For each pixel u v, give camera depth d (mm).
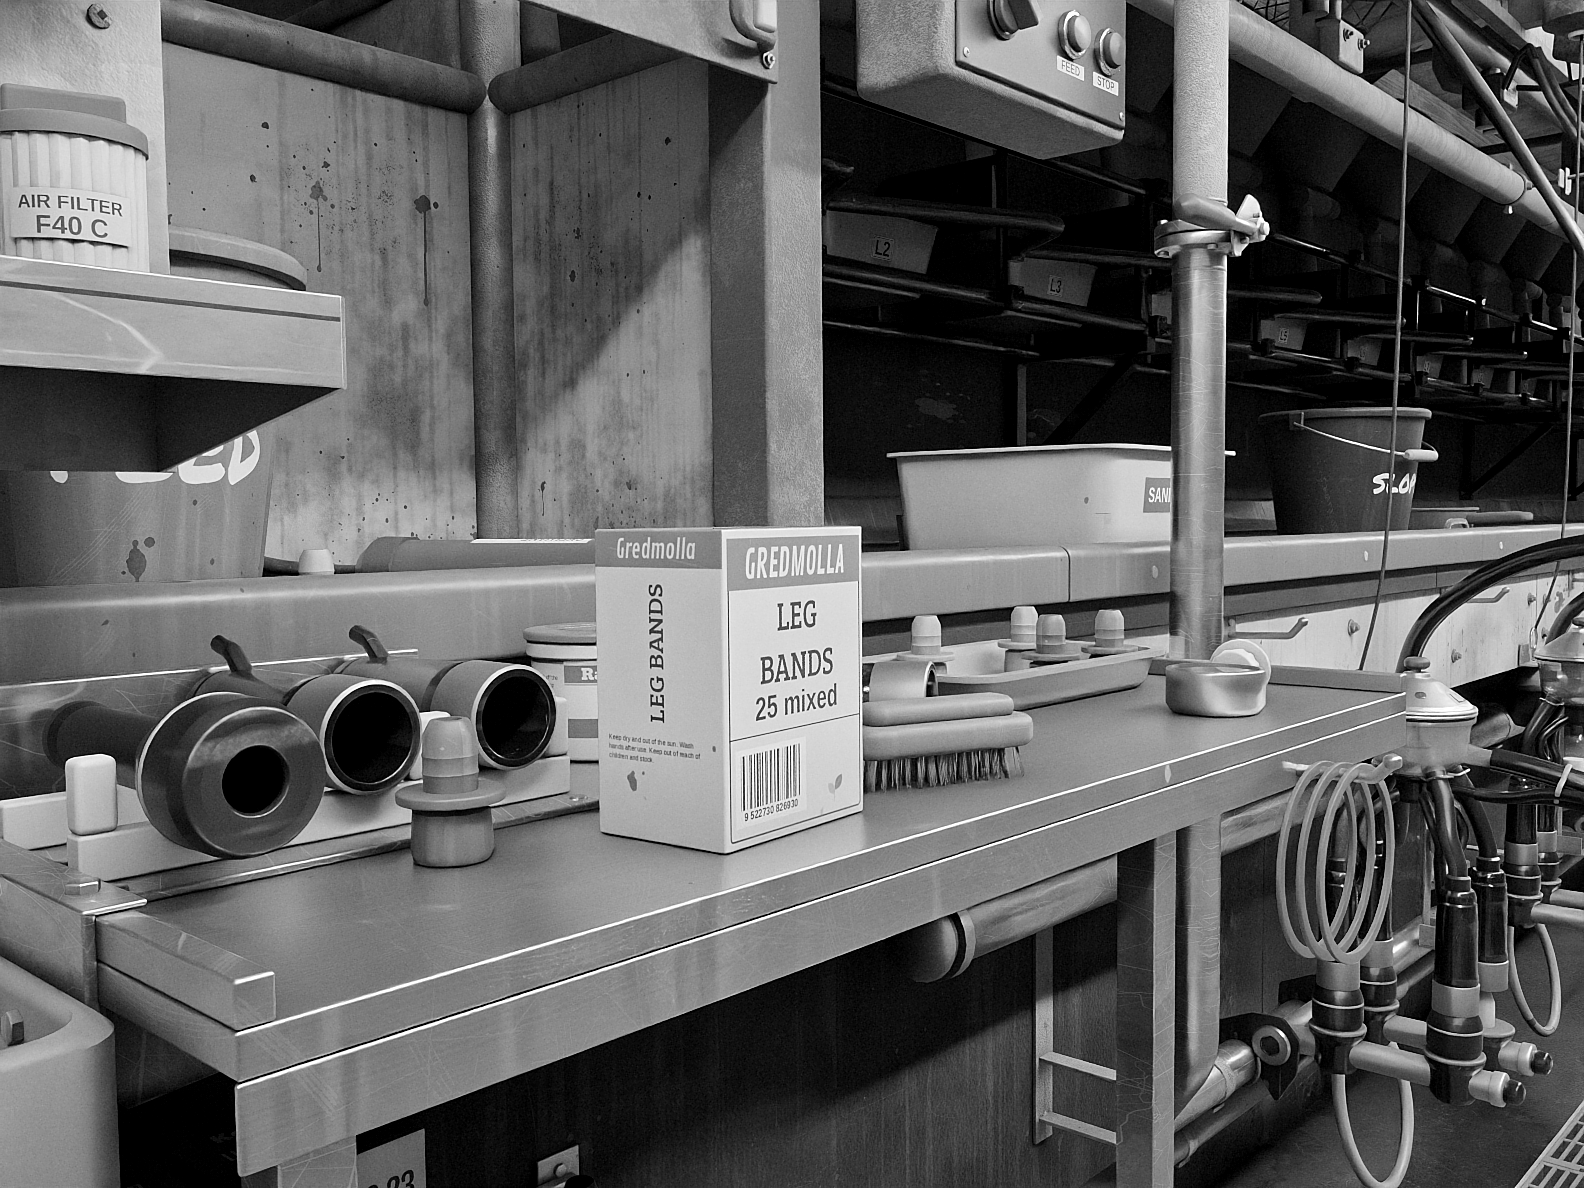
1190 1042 1373
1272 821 1941
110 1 677
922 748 678
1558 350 7368
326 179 1281
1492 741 2719
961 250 4149
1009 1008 1729
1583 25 2106
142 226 602
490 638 804
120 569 812
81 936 425
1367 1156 2272
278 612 707
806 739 596
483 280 1397
